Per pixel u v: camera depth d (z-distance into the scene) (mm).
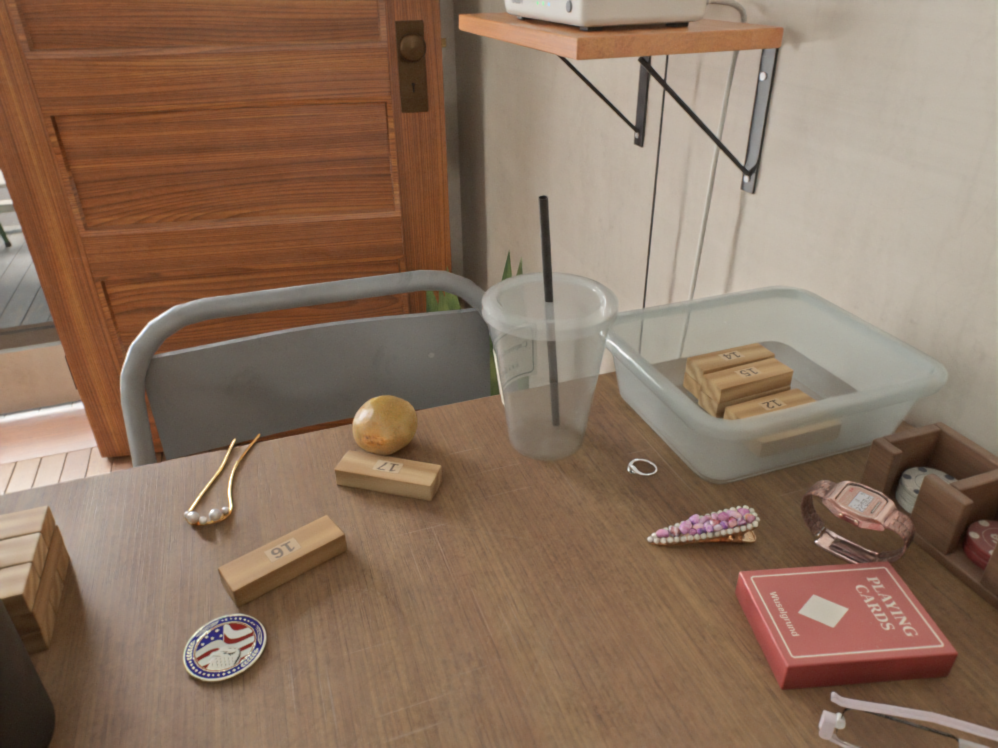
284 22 1392
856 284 667
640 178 999
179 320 695
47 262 1521
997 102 515
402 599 432
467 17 847
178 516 499
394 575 449
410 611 424
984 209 538
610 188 1086
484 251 1749
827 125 666
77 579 449
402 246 1634
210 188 1518
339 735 356
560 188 1260
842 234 672
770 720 360
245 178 1520
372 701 372
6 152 1408
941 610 419
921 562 452
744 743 350
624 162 1033
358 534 481
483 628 412
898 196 607
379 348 785
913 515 463
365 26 1418
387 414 534
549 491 517
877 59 603
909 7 567
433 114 1506
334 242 1603
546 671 387
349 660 395
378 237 1615
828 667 368
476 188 1722
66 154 1441
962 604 422
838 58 641
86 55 1352
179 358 711
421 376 812
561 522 489
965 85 535
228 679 383
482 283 1813
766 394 596
